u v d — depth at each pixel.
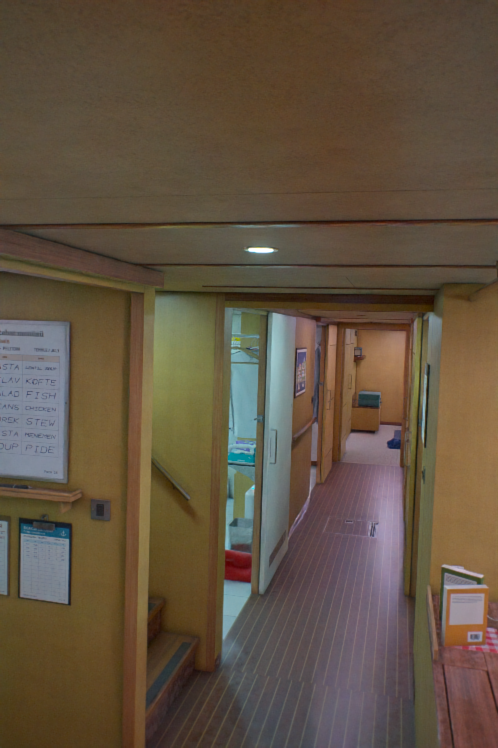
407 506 4.702
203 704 3.058
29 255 1.434
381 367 13.109
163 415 3.349
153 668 3.027
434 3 0.396
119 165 0.810
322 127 0.638
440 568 2.363
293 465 5.657
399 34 0.438
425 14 0.410
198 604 3.353
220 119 0.624
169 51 0.476
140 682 2.345
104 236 1.433
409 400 6.147
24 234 1.412
